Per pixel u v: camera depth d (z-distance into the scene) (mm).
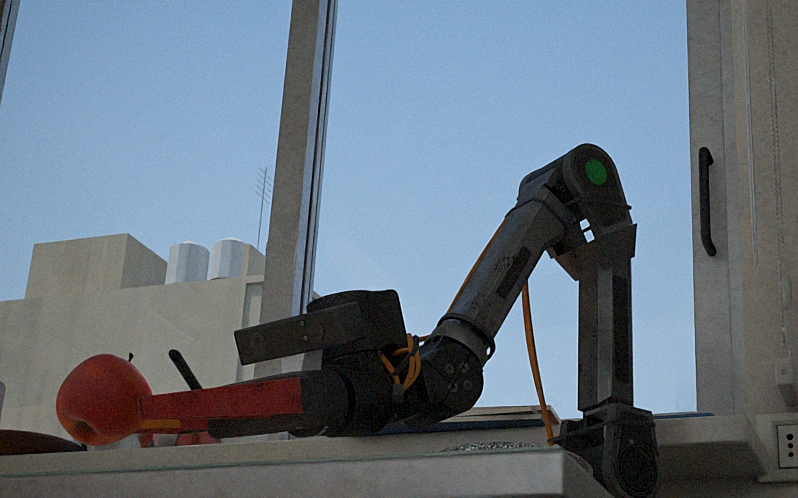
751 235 1638
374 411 1177
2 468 1725
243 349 1192
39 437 1758
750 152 1622
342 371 1172
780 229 1595
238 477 783
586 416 1354
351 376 1169
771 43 1691
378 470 755
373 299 1215
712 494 1537
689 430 1437
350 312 1129
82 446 1756
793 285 1596
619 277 1379
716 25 1836
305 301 1904
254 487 777
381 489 750
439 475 741
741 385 1602
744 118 1699
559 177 1375
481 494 729
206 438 1720
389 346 1221
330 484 762
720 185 1747
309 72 2006
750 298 1608
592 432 1352
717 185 1748
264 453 1602
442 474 741
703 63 1822
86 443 1012
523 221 1341
